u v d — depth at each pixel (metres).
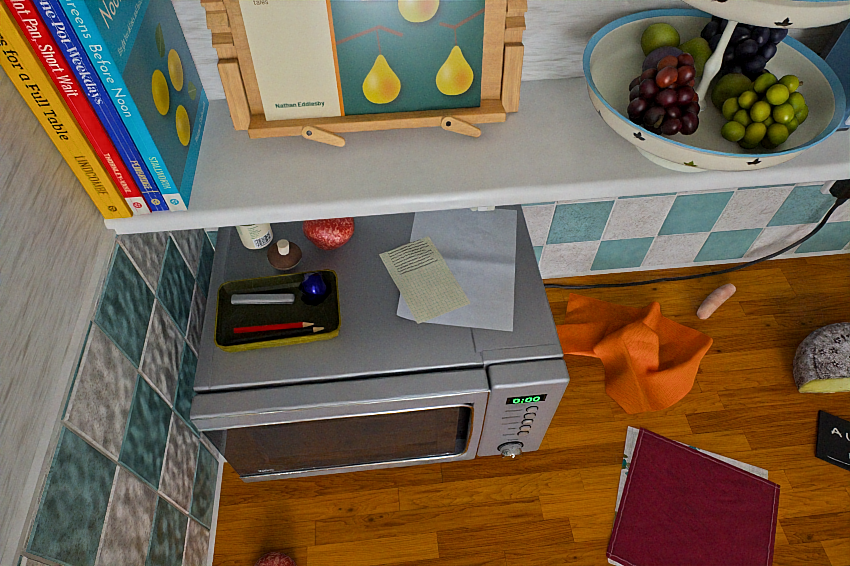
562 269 1.054
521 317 0.707
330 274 0.730
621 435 0.880
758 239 1.042
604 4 0.651
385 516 0.808
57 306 0.488
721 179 0.620
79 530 0.480
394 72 0.607
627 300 1.033
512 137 0.654
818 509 0.813
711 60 0.566
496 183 0.608
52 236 0.489
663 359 0.958
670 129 0.543
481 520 0.804
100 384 0.534
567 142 0.649
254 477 0.799
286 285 0.733
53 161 0.500
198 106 0.651
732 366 0.952
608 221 0.959
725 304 1.028
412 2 0.561
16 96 0.456
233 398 0.643
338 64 0.595
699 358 0.931
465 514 0.809
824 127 0.540
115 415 0.557
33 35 0.423
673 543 0.784
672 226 0.985
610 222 0.958
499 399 0.679
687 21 0.659
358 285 0.738
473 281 0.741
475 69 0.614
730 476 0.839
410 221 0.806
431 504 0.818
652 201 0.926
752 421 0.893
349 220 0.759
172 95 0.570
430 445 0.796
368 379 0.658
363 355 0.675
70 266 0.512
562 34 0.676
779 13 0.433
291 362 0.670
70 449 0.477
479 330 0.696
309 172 0.619
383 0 0.557
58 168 0.507
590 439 0.876
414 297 0.724
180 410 0.721
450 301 0.721
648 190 0.622
